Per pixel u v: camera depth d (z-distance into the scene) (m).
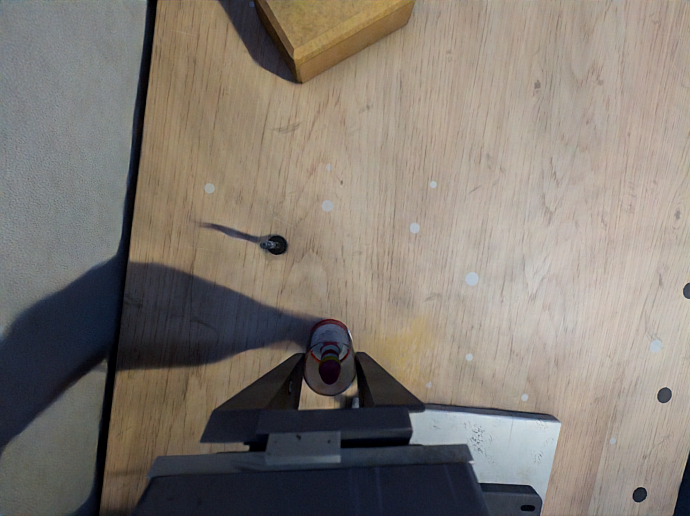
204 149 0.197
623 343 0.249
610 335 0.247
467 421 0.225
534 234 0.231
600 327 0.245
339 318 0.218
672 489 0.269
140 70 0.203
